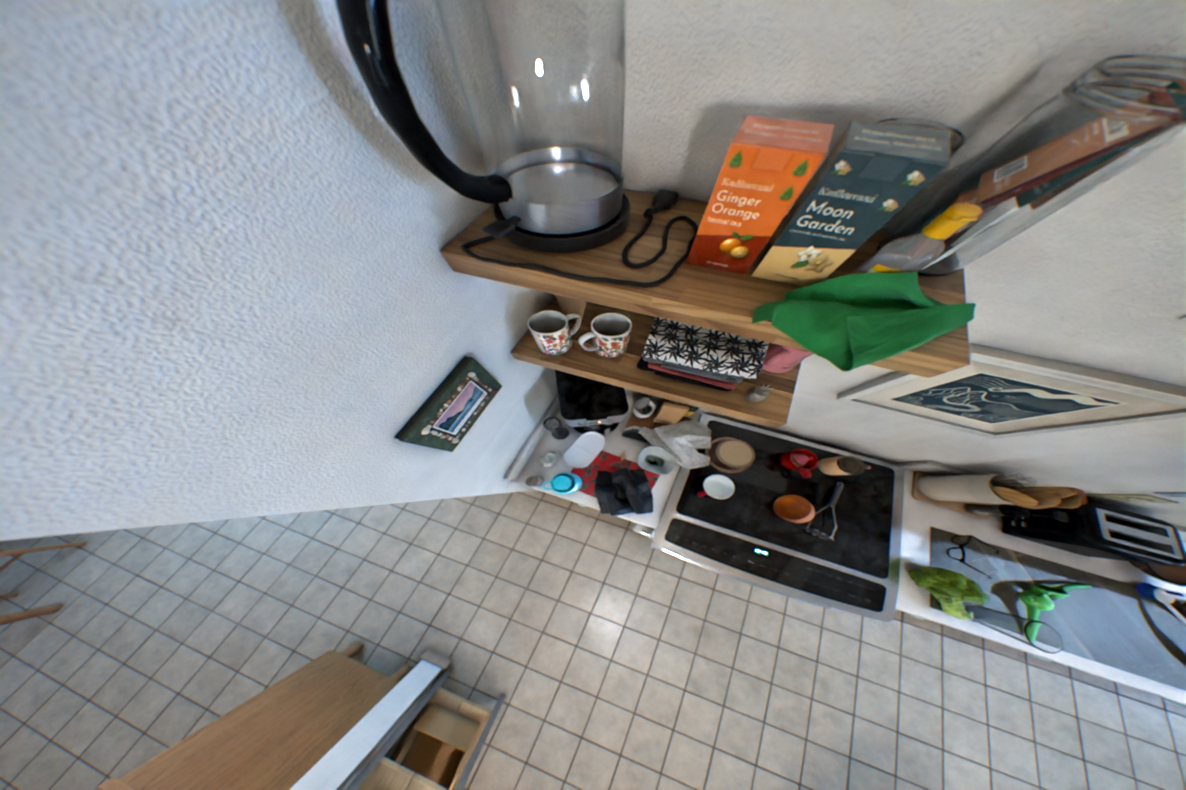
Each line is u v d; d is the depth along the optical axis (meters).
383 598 1.658
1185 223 0.285
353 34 0.179
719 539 0.979
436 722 1.269
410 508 1.877
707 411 1.202
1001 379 0.528
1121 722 1.398
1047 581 0.919
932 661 1.507
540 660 1.527
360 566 1.732
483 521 1.836
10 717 1.452
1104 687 1.454
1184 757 1.344
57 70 0.136
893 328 0.287
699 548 0.973
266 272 0.231
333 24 0.205
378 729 1.097
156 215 0.176
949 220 0.230
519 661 1.526
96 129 0.149
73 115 0.143
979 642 1.539
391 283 0.328
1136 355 0.426
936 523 0.999
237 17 0.171
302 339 0.274
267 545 1.789
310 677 1.281
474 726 1.300
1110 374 0.461
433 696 1.369
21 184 0.140
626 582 1.680
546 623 1.599
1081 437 0.640
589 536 1.791
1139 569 0.908
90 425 0.188
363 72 0.198
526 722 1.422
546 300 0.692
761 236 0.288
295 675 1.269
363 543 1.788
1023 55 0.226
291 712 1.121
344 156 0.242
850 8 0.229
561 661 1.524
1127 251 0.318
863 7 0.227
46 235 0.150
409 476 0.518
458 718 1.316
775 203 0.256
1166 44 0.205
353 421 0.364
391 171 0.278
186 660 1.544
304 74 0.203
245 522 1.851
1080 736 1.379
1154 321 0.376
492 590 1.670
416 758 1.275
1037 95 0.241
